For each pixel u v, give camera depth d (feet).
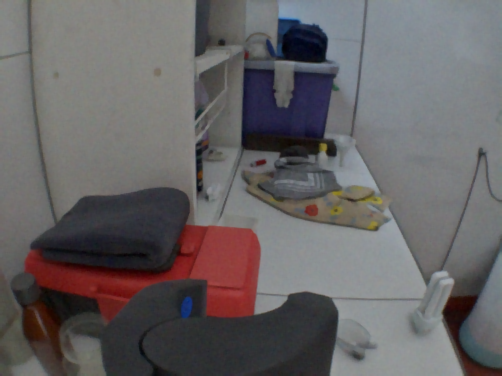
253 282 1.263
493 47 3.738
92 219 1.249
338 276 1.874
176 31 1.338
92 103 1.486
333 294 1.740
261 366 0.314
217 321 0.412
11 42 1.245
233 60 3.196
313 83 3.385
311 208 2.427
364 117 4.302
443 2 3.595
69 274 1.175
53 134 1.562
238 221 2.030
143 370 0.284
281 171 2.898
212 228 1.476
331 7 3.781
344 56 4.013
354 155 3.685
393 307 1.644
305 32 3.267
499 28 3.619
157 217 1.212
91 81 1.443
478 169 4.451
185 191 1.637
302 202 2.495
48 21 1.328
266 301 1.681
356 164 3.444
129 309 0.417
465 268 5.164
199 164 2.482
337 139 3.342
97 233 1.100
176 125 1.507
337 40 3.940
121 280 1.168
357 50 3.968
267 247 2.106
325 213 2.457
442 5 3.613
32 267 1.183
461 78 3.967
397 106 4.206
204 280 0.649
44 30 1.346
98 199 1.423
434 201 4.707
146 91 1.451
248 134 3.598
